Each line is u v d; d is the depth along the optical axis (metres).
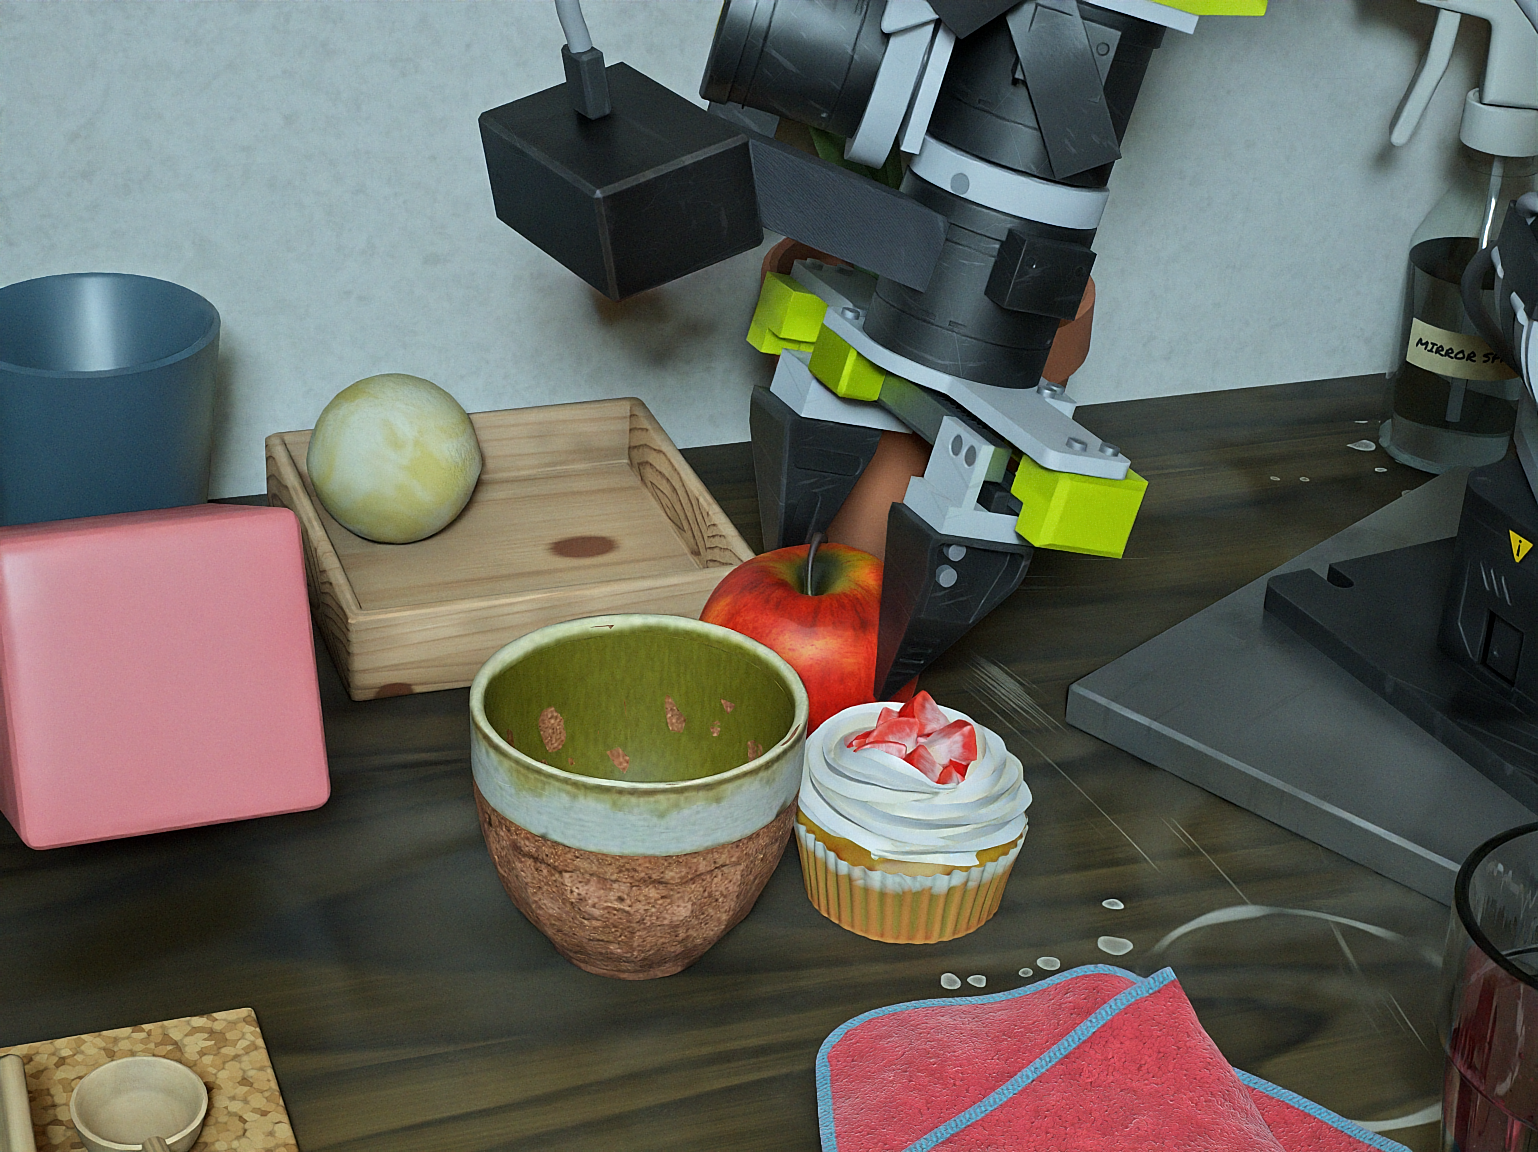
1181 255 1.085
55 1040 0.713
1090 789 0.851
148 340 0.906
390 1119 0.700
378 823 0.815
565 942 0.742
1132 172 1.060
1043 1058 0.695
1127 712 0.864
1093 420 1.083
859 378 0.829
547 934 0.742
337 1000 0.741
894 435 0.926
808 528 0.876
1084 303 0.934
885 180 0.956
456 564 0.943
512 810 0.719
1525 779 0.824
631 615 0.776
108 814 0.705
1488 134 1.004
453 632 0.873
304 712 0.721
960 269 0.796
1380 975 0.775
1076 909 0.795
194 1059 0.709
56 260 0.934
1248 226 1.089
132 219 0.937
